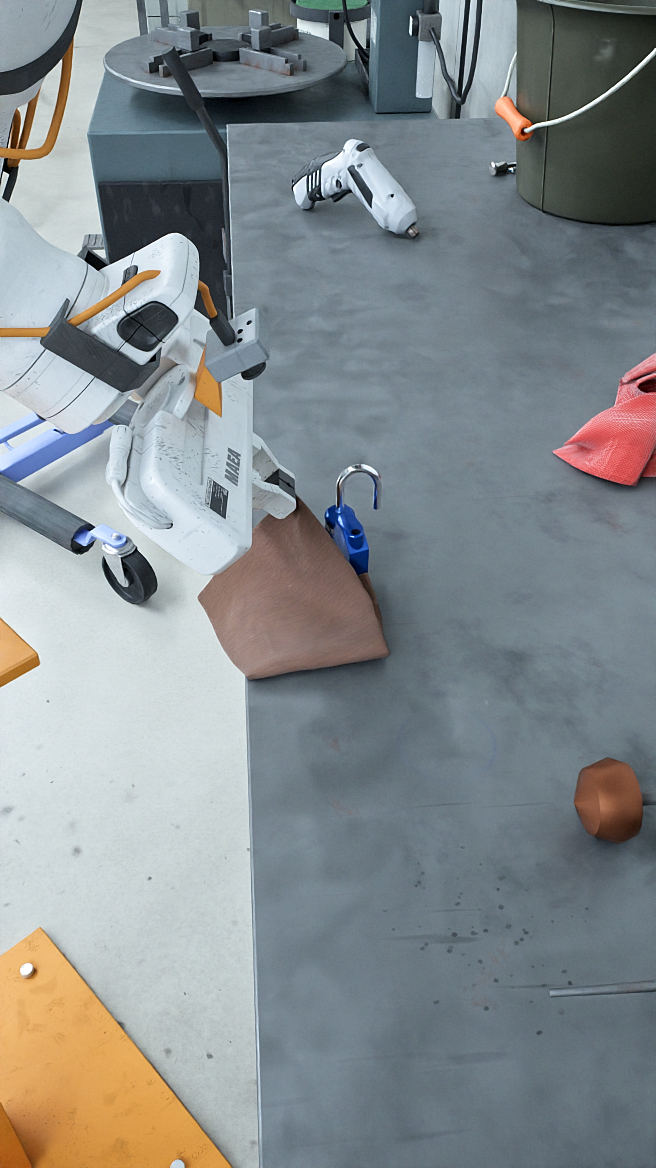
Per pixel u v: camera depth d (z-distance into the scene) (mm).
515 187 1295
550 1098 444
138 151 2333
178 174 2374
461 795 567
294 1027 467
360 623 655
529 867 532
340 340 979
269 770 579
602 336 987
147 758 1719
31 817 1627
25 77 435
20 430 2215
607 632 668
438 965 490
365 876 527
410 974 486
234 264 1113
